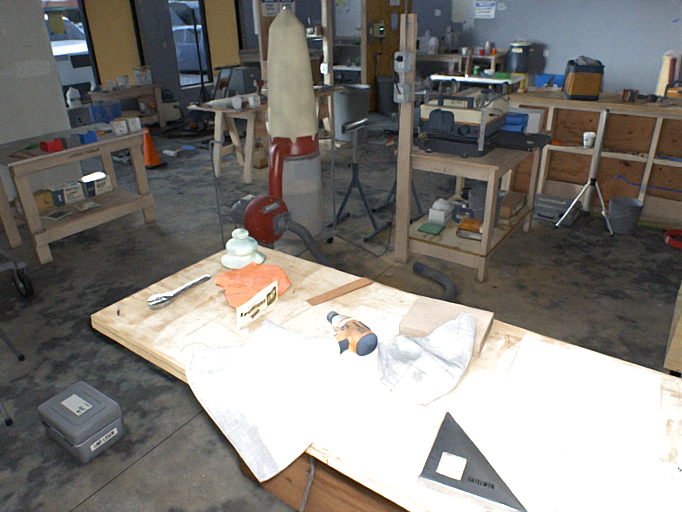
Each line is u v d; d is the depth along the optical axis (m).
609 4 7.289
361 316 1.262
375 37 8.343
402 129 3.170
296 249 3.586
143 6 7.747
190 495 1.887
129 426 2.214
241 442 1.052
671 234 3.879
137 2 7.706
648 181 4.023
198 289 1.403
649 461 0.804
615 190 4.224
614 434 0.845
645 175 3.924
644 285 3.205
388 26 8.581
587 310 2.963
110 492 1.902
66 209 3.982
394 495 0.816
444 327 1.111
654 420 0.870
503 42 8.372
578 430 0.857
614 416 0.883
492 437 0.896
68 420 2.016
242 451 1.062
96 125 4.320
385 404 0.980
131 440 2.140
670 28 6.966
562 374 0.989
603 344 2.662
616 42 7.422
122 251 3.862
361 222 4.263
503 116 3.272
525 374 0.993
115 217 4.053
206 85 9.048
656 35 7.095
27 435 2.170
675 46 7.012
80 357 2.671
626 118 3.973
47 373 2.554
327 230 3.878
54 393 2.416
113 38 7.662
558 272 3.391
